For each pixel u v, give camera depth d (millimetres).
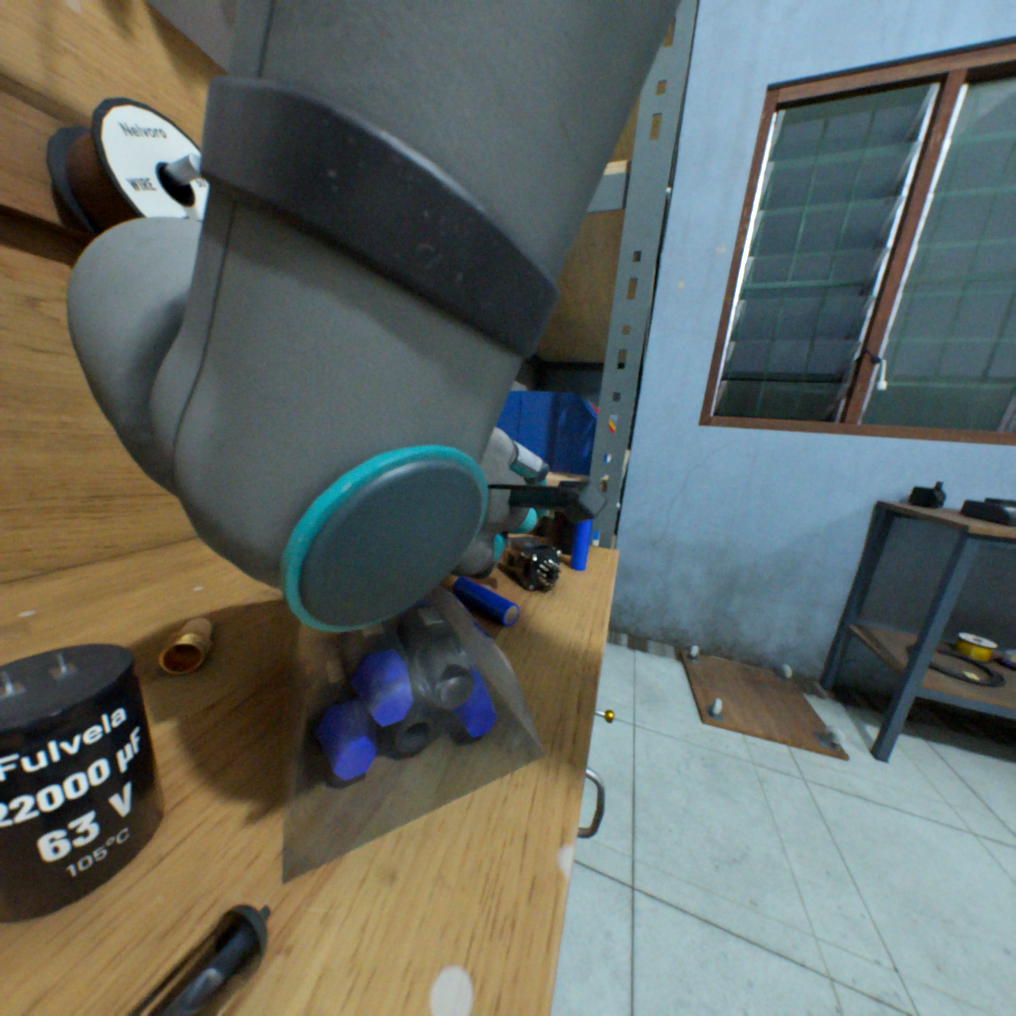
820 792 1076
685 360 1506
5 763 96
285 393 60
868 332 1324
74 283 107
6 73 258
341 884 122
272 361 59
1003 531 972
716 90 1300
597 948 716
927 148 1172
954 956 744
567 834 142
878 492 1378
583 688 223
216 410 67
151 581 314
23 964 100
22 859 103
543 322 78
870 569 1397
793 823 982
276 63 52
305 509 68
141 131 262
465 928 114
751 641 1645
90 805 110
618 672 1547
